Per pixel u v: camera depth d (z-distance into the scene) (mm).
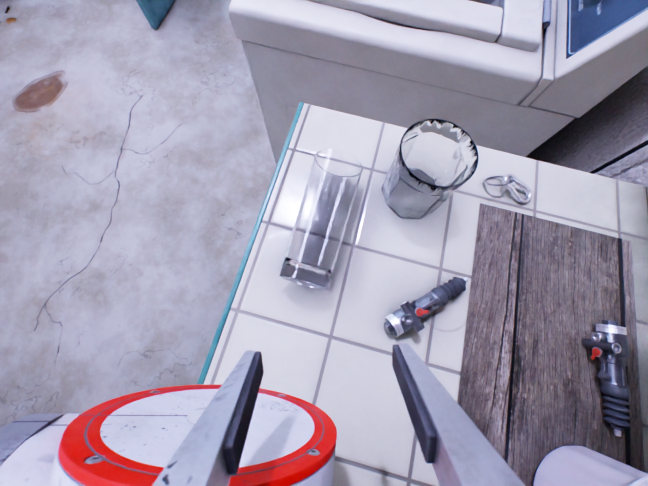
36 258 1183
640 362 305
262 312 307
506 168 370
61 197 1265
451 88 443
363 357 297
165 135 1375
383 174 361
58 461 90
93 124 1380
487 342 305
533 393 292
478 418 283
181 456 58
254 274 319
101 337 1103
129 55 1511
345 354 298
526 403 289
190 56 1522
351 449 273
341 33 409
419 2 403
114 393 1049
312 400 284
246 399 73
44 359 1074
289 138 371
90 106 1410
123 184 1294
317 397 285
